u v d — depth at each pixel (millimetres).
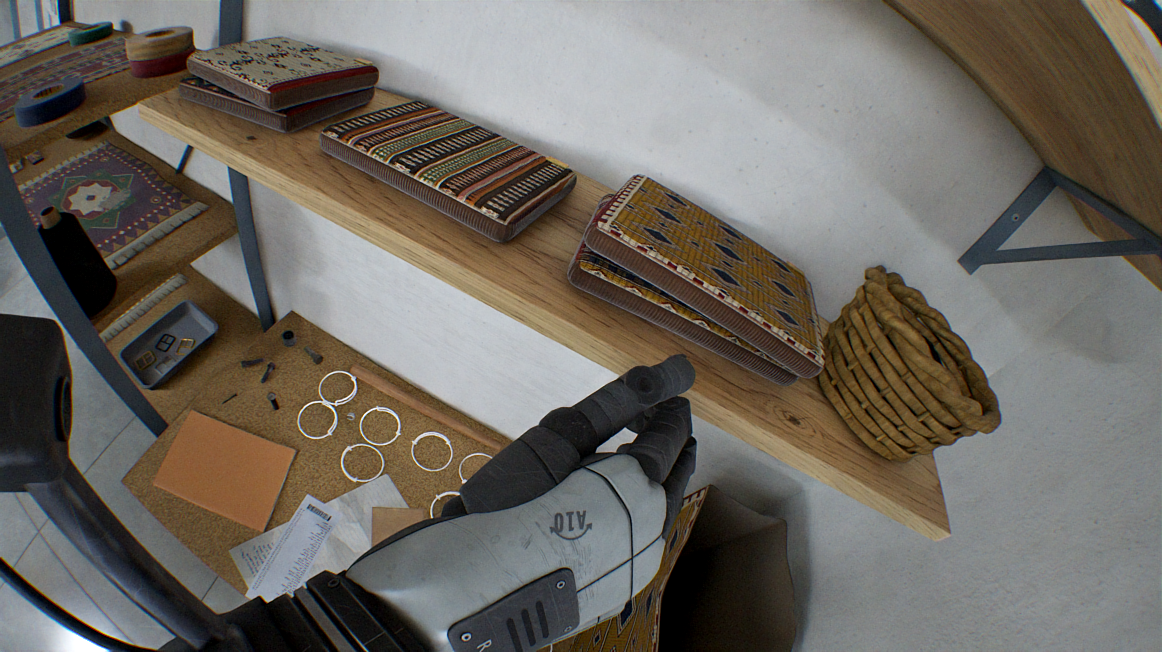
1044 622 143
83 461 676
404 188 233
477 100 336
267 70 215
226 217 523
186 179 533
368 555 96
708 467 590
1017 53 100
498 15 274
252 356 601
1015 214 218
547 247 257
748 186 315
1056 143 137
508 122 344
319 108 252
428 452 638
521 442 129
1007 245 241
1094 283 206
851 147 259
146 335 593
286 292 664
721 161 309
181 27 273
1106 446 158
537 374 570
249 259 593
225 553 402
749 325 220
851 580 375
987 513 256
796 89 248
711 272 226
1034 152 183
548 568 103
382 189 236
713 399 224
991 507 255
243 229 543
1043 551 179
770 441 229
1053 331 252
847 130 252
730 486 607
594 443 137
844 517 449
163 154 526
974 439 313
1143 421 128
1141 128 51
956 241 264
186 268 750
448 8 277
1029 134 166
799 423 241
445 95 339
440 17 285
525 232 259
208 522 414
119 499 693
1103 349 186
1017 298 262
